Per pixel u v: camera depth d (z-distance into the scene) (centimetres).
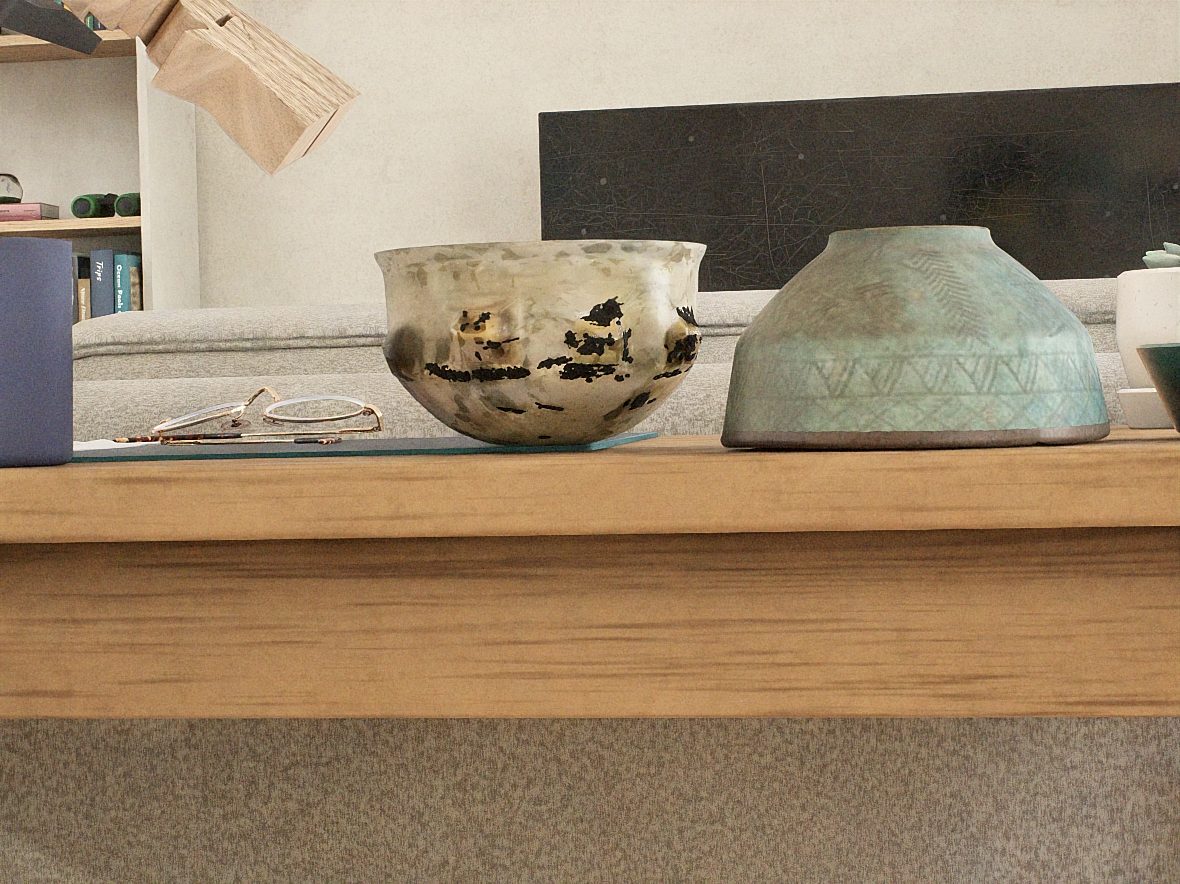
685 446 118.0
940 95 456.1
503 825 157.3
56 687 108.4
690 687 103.3
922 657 101.5
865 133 458.7
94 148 506.9
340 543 105.9
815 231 460.7
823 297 102.0
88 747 162.3
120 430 161.7
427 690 105.4
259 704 106.7
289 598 106.4
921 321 99.7
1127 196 450.2
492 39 494.9
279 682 106.6
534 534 100.3
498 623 104.7
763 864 154.3
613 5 490.3
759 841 154.3
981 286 101.2
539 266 108.6
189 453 118.0
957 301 100.4
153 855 161.6
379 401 159.1
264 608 106.6
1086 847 150.6
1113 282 171.9
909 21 479.7
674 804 155.3
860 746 153.0
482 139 495.7
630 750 155.7
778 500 98.2
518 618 104.6
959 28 478.0
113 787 162.0
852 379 99.7
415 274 110.9
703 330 173.9
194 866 161.2
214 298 506.5
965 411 98.9
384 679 105.7
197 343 180.8
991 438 98.9
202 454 115.2
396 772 158.6
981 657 101.1
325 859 159.6
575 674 104.2
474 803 157.6
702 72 487.3
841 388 99.8
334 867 159.5
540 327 108.7
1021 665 100.8
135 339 181.5
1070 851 150.8
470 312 109.2
